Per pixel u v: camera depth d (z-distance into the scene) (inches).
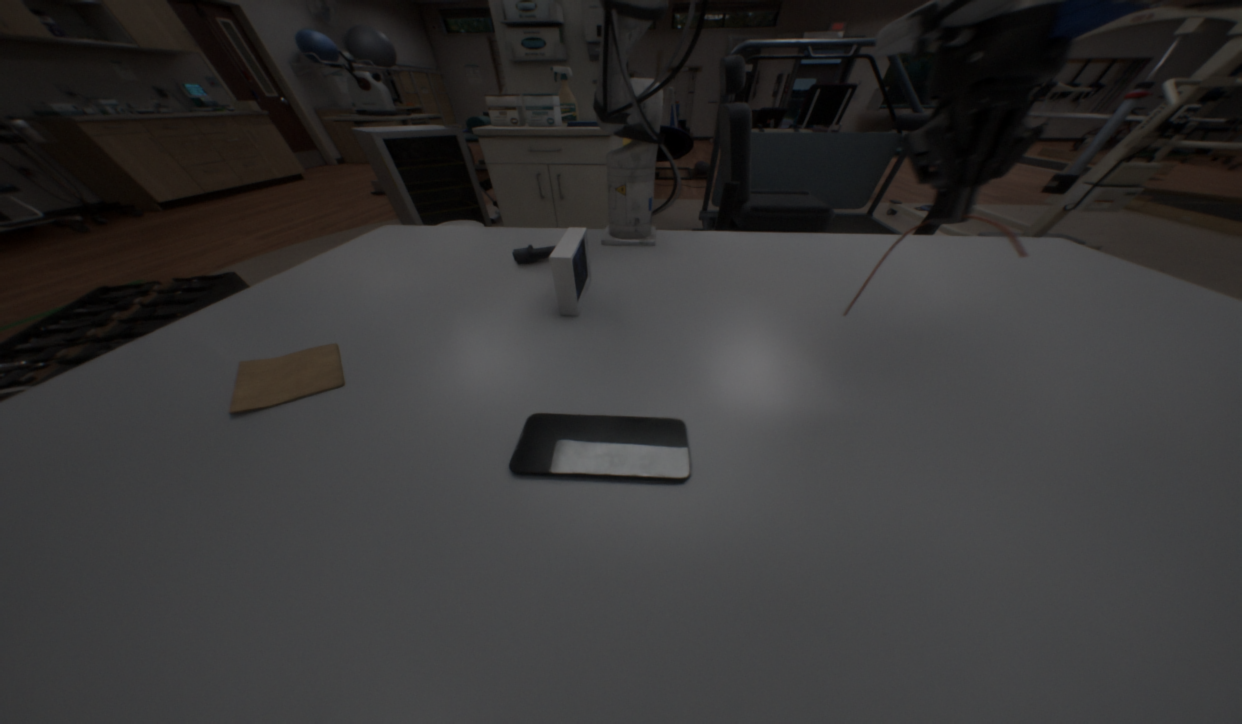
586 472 11.51
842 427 13.44
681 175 185.81
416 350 17.67
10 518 10.65
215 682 7.63
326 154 214.90
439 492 11.29
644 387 15.34
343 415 14.06
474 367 16.53
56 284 78.83
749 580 9.20
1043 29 9.17
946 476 11.69
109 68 128.02
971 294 22.41
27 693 7.50
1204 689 7.48
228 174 147.08
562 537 10.12
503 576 9.30
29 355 49.36
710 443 12.85
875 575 9.28
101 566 9.54
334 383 15.44
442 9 281.07
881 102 279.05
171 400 14.80
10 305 70.83
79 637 8.28
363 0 229.51
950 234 95.16
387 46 219.66
